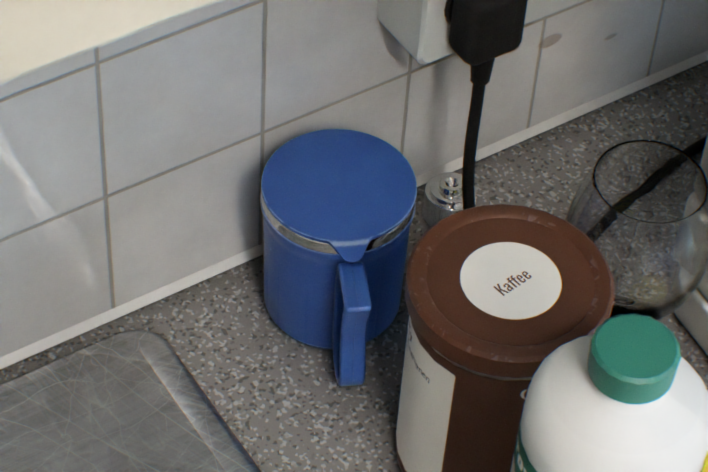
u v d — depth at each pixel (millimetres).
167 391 1090
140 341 1112
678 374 840
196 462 1058
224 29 1016
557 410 829
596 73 1243
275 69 1061
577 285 965
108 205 1059
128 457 1058
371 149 1087
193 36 1006
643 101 1274
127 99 1010
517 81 1199
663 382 808
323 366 1111
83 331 1116
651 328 822
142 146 1042
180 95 1032
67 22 463
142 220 1084
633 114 1265
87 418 1075
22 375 1092
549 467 834
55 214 1039
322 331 1102
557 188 1216
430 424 999
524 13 1035
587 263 975
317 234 1043
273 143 1104
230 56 1033
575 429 822
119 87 1000
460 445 994
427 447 1014
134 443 1065
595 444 818
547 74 1212
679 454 823
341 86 1104
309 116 1106
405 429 1032
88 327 1117
